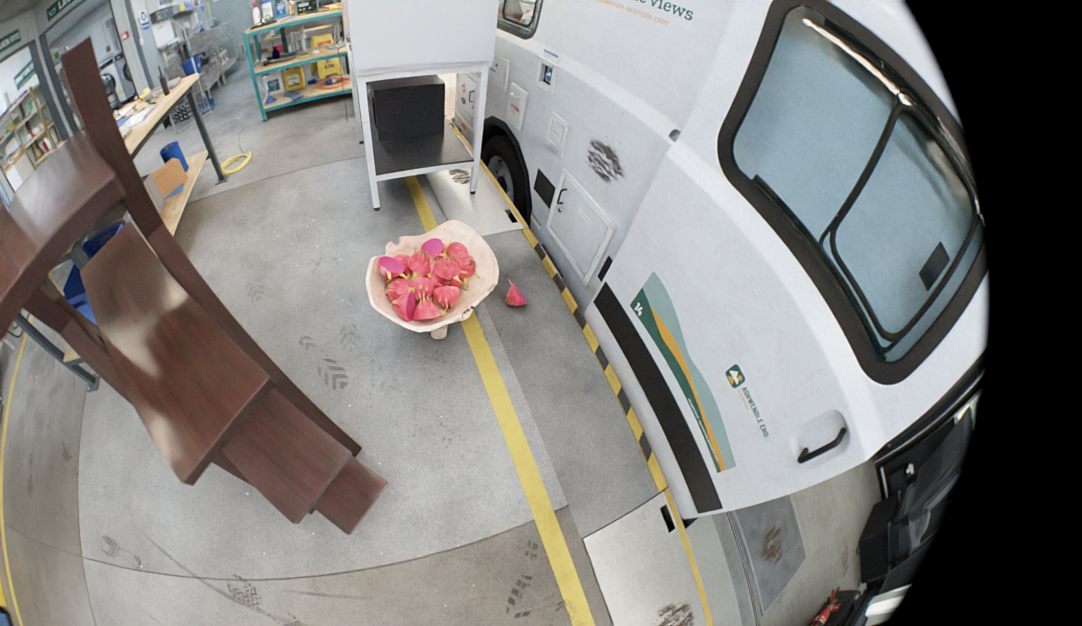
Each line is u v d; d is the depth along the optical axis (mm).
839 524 556
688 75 683
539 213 1772
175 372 410
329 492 862
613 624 662
